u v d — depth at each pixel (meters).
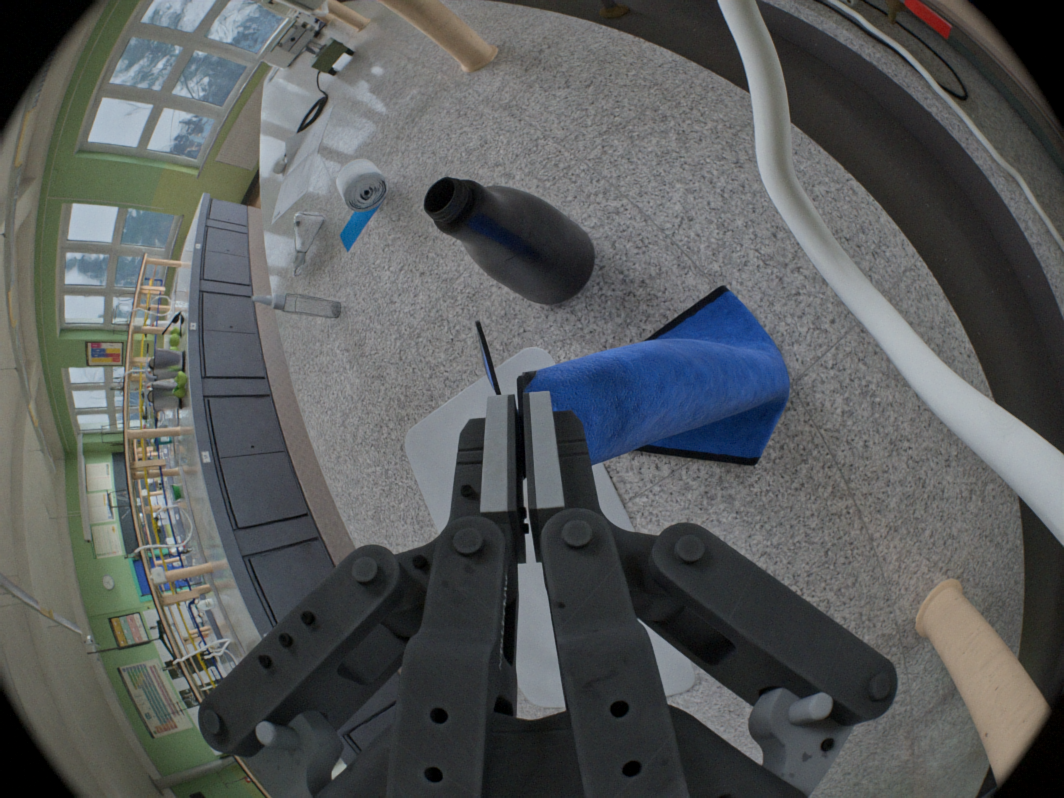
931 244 0.210
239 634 1.277
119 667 1.811
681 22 0.320
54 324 1.535
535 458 0.076
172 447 2.010
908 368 0.057
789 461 0.254
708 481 0.289
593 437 0.128
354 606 0.051
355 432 0.506
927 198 0.197
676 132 0.278
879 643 0.187
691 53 0.328
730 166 0.258
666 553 0.056
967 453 0.153
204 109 1.834
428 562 0.063
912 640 0.163
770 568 0.259
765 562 0.262
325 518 1.674
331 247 0.545
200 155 2.314
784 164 0.072
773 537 0.259
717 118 0.255
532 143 0.355
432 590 0.053
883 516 0.205
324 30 0.871
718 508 0.284
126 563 3.240
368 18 0.626
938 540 0.166
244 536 1.246
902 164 0.207
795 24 0.192
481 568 0.056
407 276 0.446
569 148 0.334
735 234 0.266
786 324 0.251
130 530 3.666
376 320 0.477
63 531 1.976
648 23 0.348
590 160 0.324
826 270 0.080
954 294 0.200
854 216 0.204
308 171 0.630
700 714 0.278
